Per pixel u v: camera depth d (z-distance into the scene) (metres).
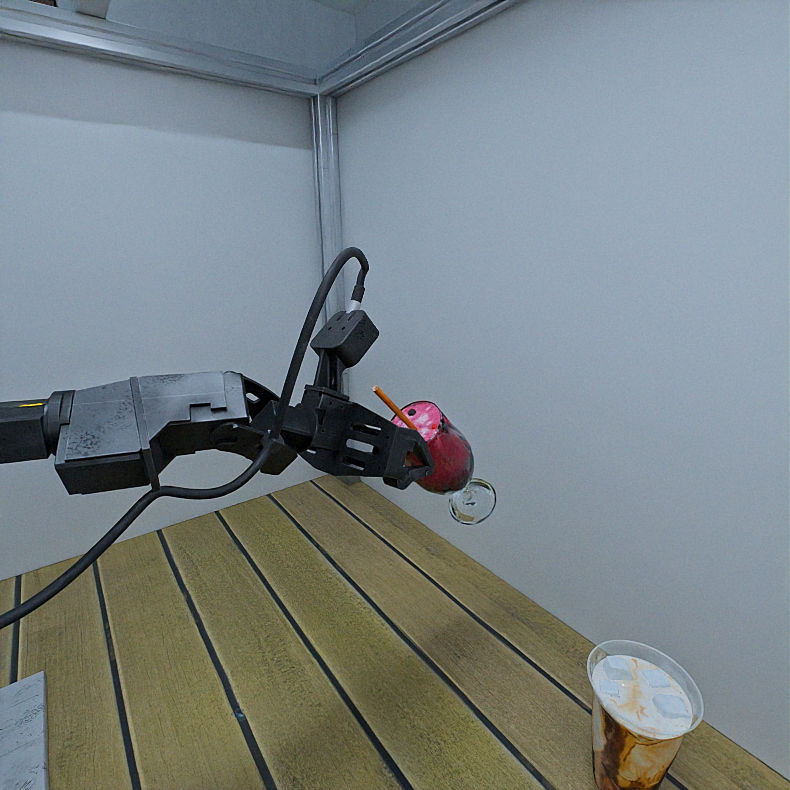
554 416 0.622
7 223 0.677
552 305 0.592
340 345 0.377
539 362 0.625
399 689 0.578
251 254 0.899
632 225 0.495
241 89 0.820
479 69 0.613
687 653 0.535
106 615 0.700
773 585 0.452
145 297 0.807
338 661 0.618
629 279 0.508
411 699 0.565
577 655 0.623
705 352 0.462
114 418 0.291
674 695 0.436
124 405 0.299
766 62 0.385
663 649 0.558
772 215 0.400
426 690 0.576
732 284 0.433
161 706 0.559
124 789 0.473
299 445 0.377
